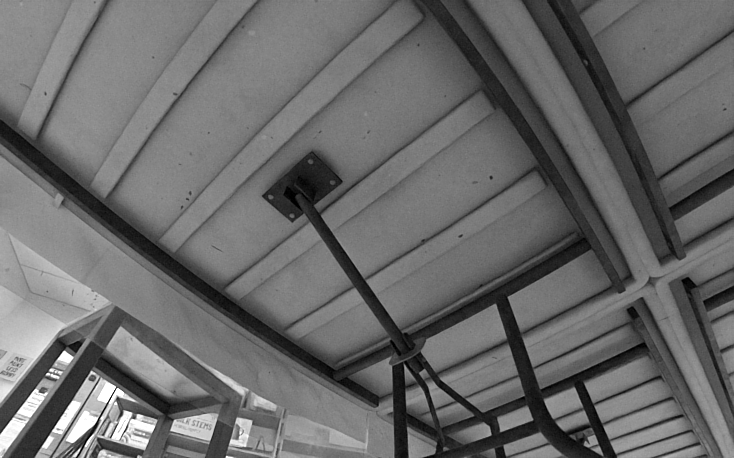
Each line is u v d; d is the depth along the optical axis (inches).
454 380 33.66
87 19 17.82
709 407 36.79
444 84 19.66
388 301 29.00
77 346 30.44
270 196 23.36
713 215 23.12
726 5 16.07
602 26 16.87
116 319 25.69
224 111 21.11
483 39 18.21
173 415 35.10
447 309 28.65
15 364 107.42
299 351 31.75
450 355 32.65
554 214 23.81
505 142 21.27
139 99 20.83
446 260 26.41
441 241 24.90
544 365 32.83
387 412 37.53
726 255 25.07
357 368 31.72
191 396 34.60
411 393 35.11
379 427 38.14
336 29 18.38
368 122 21.11
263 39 18.79
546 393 33.63
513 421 39.83
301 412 32.32
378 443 36.76
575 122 19.45
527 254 25.79
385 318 21.45
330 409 34.84
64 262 23.37
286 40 18.79
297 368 33.57
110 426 95.02
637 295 26.63
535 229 24.56
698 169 20.78
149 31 18.62
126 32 18.65
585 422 40.14
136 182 24.12
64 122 21.80
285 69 19.64
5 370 104.75
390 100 20.33
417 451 40.58
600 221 23.92
